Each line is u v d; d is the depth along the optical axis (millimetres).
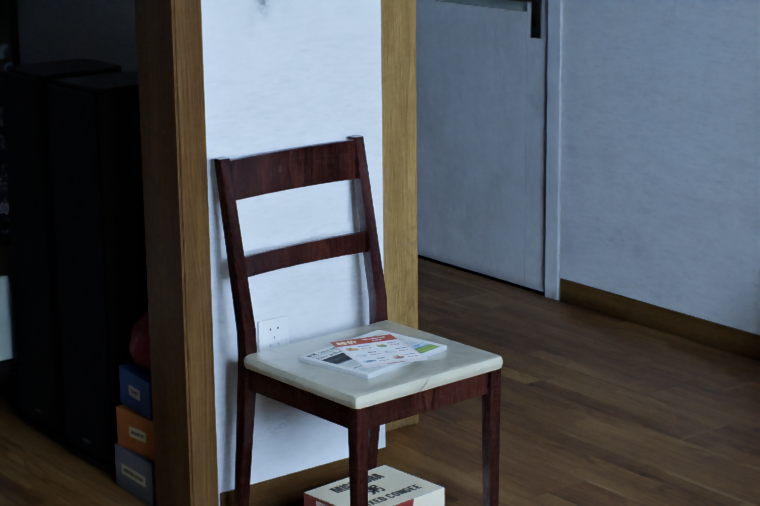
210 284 4114
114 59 4830
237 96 4073
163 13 3953
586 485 4483
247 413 4101
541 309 6013
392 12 4625
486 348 5598
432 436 4837
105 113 4366
